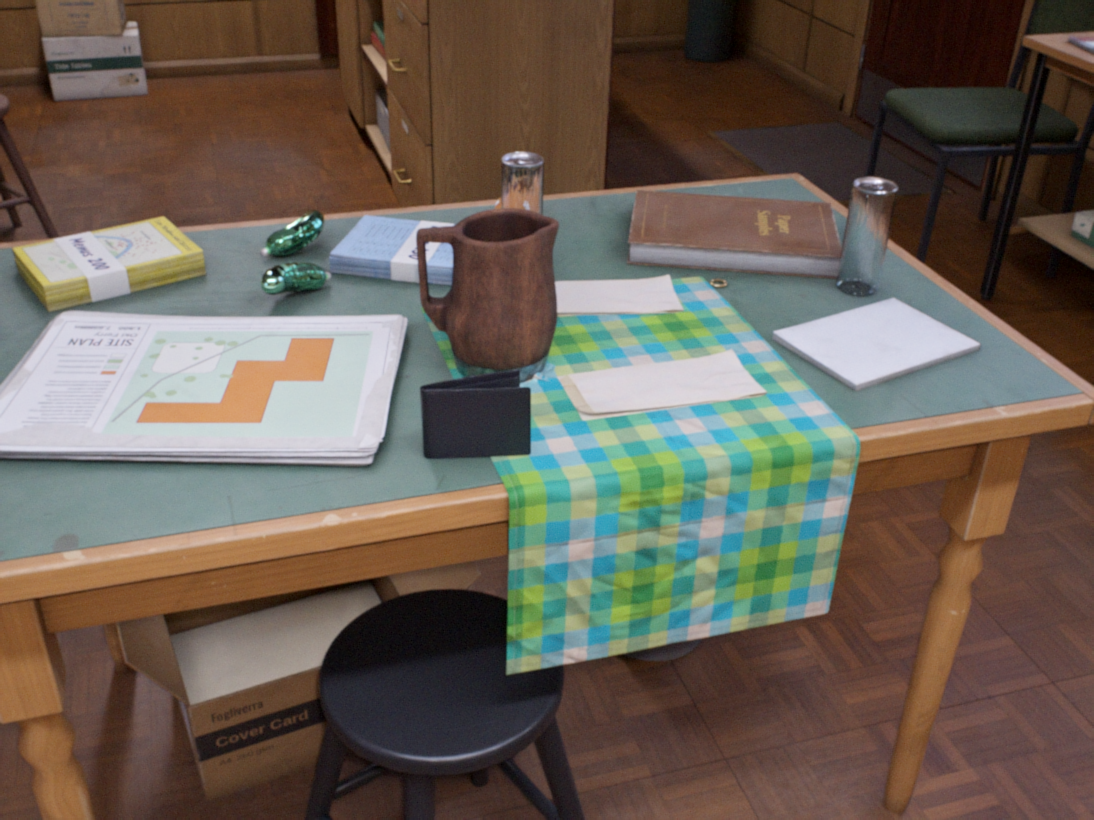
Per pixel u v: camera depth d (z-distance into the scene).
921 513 2.424
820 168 4.231
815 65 5.018
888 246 1.703
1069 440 2.684
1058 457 2.621
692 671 2.009
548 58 3.049
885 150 4.424
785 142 4.476
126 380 1.293
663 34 5.620
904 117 3.401
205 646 1.868
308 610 1.947
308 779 1.787
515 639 1.241
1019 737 1.897
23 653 1.125
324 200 3.851
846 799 1.780
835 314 1.507
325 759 1.469
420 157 3.165
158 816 1.721
